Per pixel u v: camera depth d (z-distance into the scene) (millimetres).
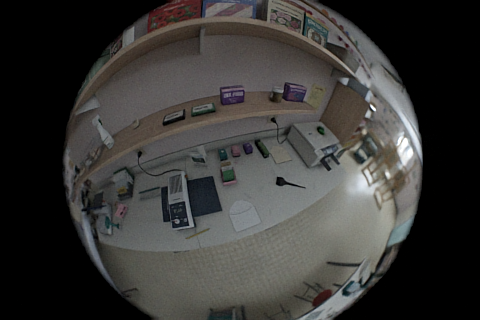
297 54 379
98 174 404
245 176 721
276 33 178
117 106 260
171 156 718
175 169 714
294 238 1201
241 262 1023
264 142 906
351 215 1291
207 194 620
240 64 404
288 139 925
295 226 1301
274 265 990
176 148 701
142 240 397
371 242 772
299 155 849
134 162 599
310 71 490
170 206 500
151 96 357
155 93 357
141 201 550
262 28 150
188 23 77
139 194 576
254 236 1235
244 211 593
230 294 708
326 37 163
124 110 309
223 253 1084
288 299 591
